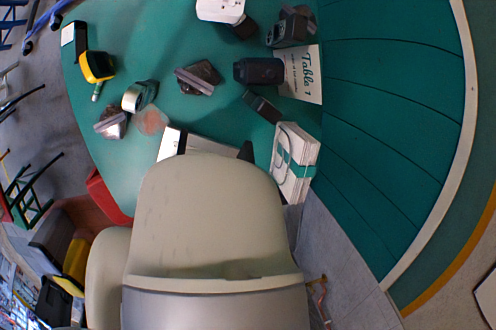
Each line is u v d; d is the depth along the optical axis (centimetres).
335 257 85.0
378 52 38.4
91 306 13.1
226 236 6.2
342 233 77.3
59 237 103.2
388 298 45.1
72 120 90.2
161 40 29.7
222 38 31.8
